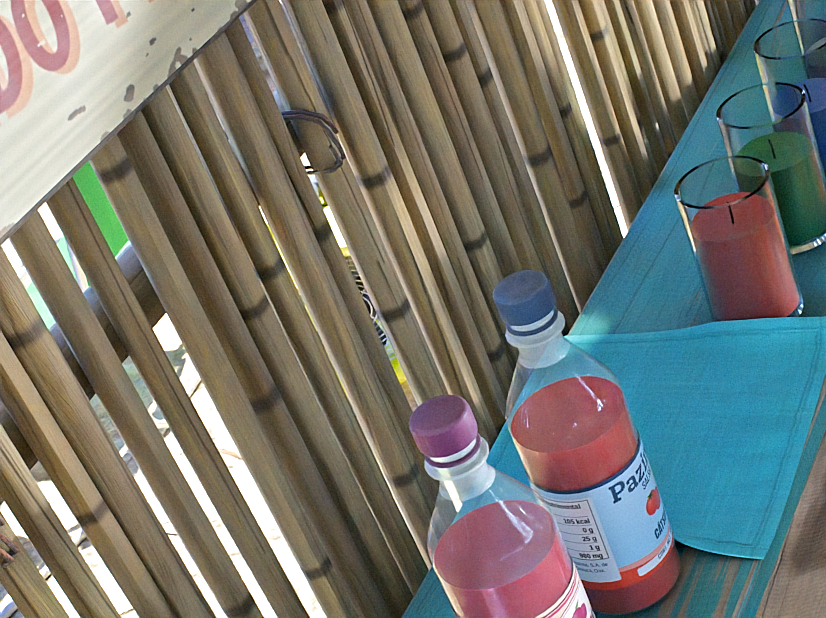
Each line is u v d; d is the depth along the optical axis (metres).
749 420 0.920
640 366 1.003
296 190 0.842
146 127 0.727
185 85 0.751
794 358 0.953
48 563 0.680
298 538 0.822
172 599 0.745
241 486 3.366
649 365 1.001
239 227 0.794
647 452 0.929
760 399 0.932
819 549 1.364
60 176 0.637
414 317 0.922
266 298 0.803
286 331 0.829
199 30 0.712
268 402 0.805
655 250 1.114
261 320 0.801
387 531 0.906
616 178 1.178
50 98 0.632
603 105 1.145
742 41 1.345
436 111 0.945
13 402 0.665
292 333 0.830
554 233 1.096
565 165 1.095
